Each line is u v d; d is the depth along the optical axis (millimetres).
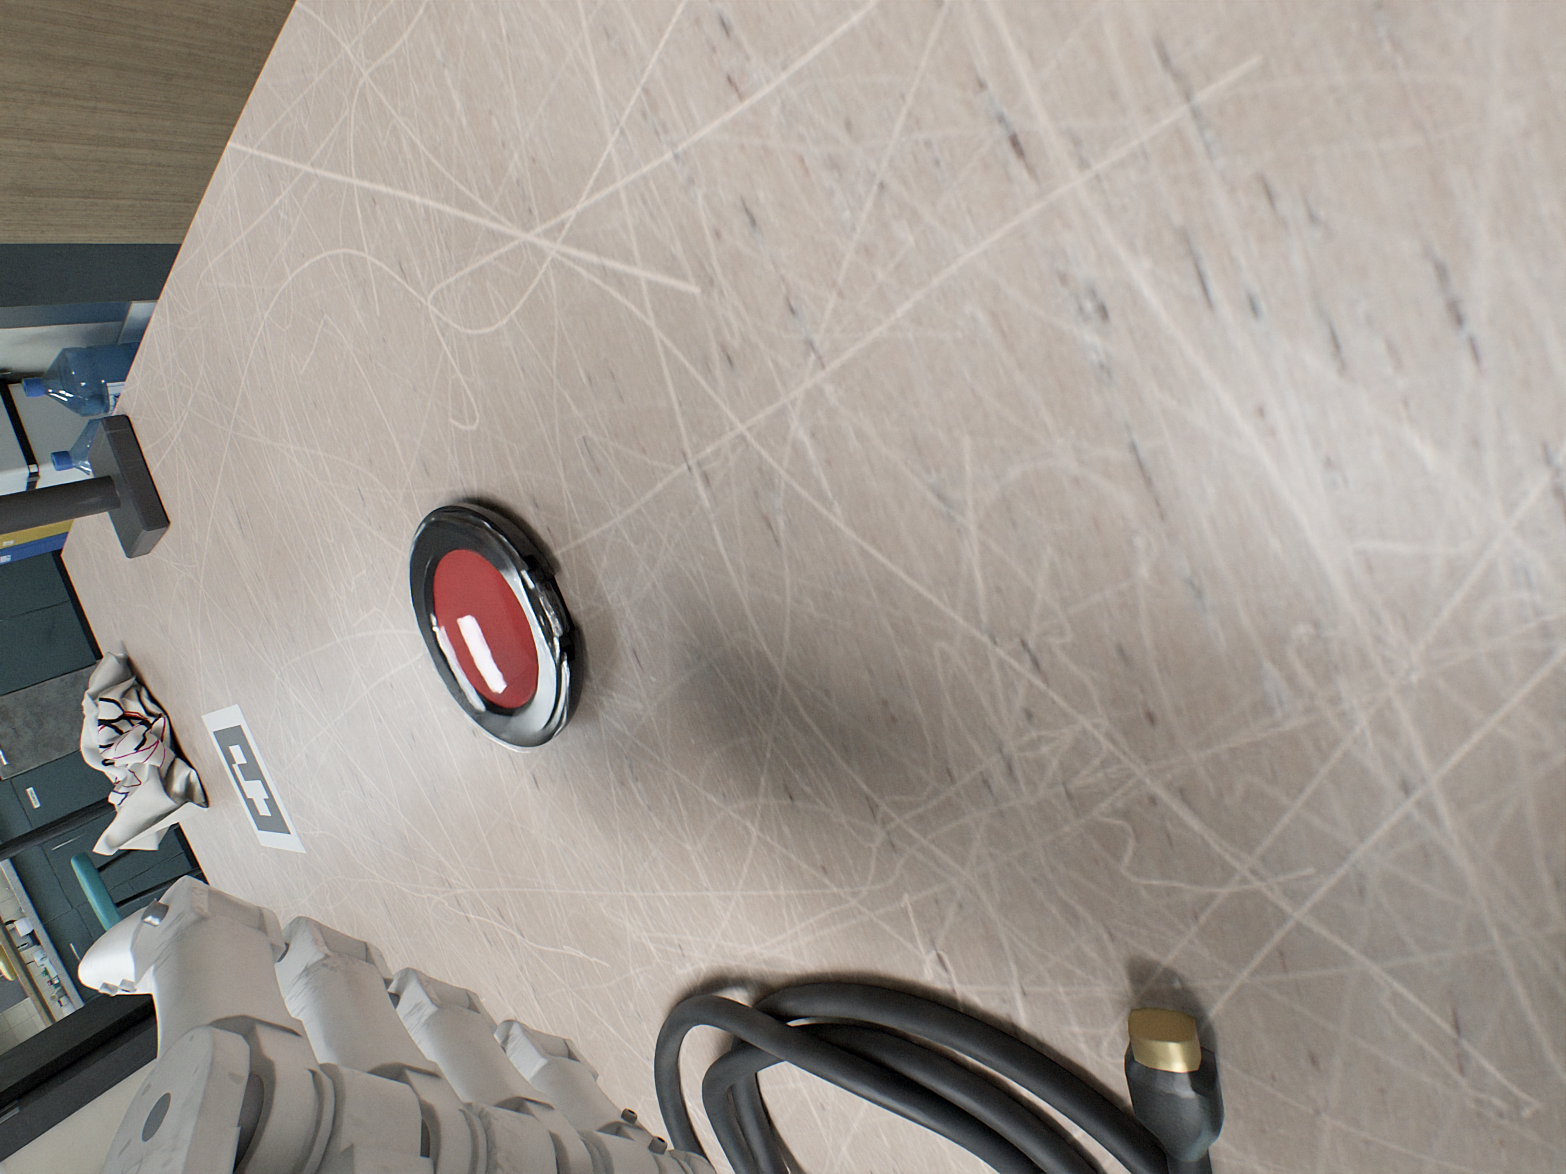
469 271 159
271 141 192
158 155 758
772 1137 188
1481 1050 90
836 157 107
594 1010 228
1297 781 95
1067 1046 129
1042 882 122
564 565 169
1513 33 64
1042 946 126
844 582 128
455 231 158
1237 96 78
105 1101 684
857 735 136
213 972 79
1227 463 90
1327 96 74
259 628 300
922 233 103
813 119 107
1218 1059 113
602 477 153
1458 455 76
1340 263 78
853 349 114
